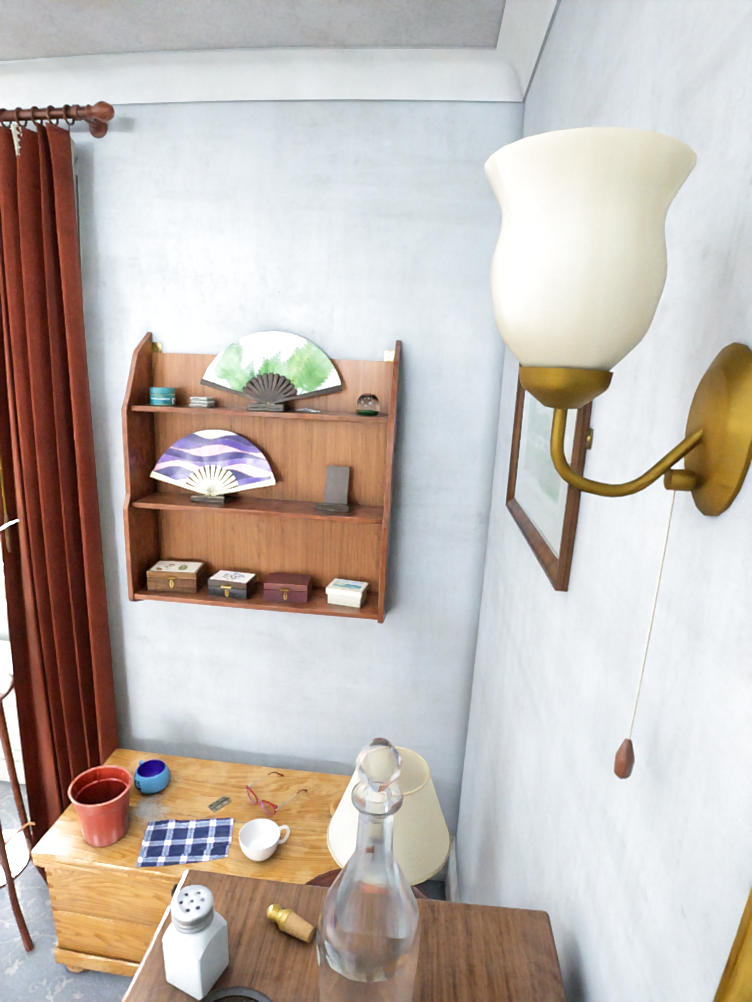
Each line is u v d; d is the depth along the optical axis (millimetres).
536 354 363
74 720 1850
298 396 1583
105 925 1524
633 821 488
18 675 1831
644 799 470
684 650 423
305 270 1584
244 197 1554
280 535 1765
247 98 1486
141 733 1998
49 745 1829
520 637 1076
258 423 1691
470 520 1704
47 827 2014
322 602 1672
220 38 1343
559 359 357
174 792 1720
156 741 1999
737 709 346
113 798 1601
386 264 1560
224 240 1586
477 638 1770
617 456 604
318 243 1564
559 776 735
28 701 1891
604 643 604
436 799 1106
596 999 527
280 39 1342
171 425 1718
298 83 1456
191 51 1398
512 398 1376
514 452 1225
